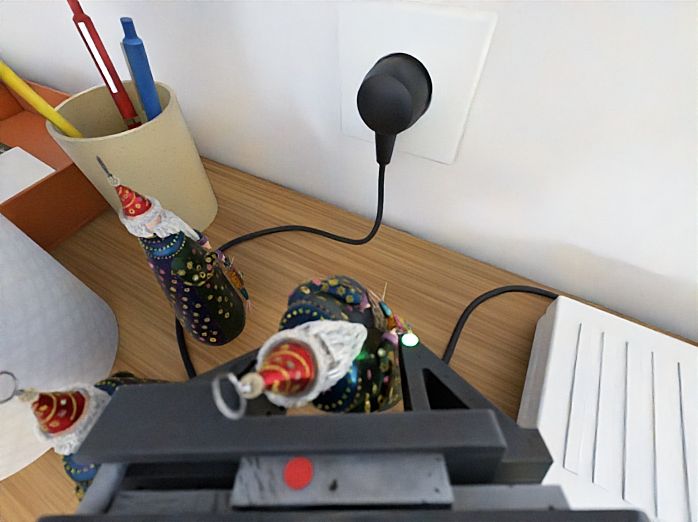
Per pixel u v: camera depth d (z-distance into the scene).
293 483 0.061
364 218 0.279
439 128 0.195
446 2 0.159
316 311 0.098
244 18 0.220
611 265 0.214
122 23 0.168
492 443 0.061
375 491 0.059
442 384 0.102
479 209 0.235
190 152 0.237
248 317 0.224
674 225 0.179
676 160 0.158
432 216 0.261
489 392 0.190
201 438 0.067
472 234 0.254
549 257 0.234
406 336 0.119
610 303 0.235
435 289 0.234
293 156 0.293
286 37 0.215
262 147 0.306
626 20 0.134
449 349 0.202
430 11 0.156
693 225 0.174
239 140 0.316
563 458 0.139
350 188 0.286
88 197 0.275
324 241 0.265
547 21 0.146
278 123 0.274
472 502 0.061
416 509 0.058
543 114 0.173
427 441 0.063
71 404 0.099
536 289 0.227
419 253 0.254
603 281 0.226
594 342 0.170
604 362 0.162
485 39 0.153
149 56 0.295
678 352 0.166
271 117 0.273
